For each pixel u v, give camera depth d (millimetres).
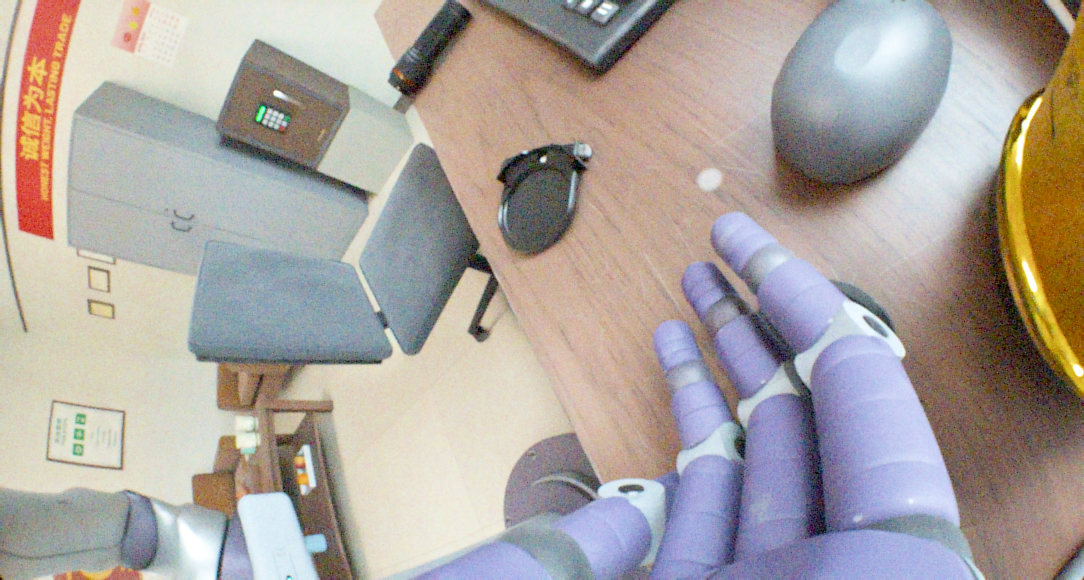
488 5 304
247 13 1274
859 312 60
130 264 1786
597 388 160
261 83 1323
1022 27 51
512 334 1198
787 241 122
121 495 248
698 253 143
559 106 211
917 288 89
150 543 250
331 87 1651
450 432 1300
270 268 773
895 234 97
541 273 194
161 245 1525
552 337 181
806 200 119
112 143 1013
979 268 75
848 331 56
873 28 78
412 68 322
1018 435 55
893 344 53
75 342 1775
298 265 849
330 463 1941
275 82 1357
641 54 180
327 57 1676
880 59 77
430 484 1320
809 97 93
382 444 1587
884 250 99
